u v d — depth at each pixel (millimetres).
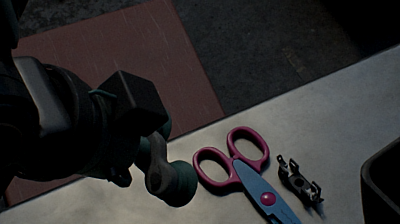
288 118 778
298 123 775
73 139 526
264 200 723
